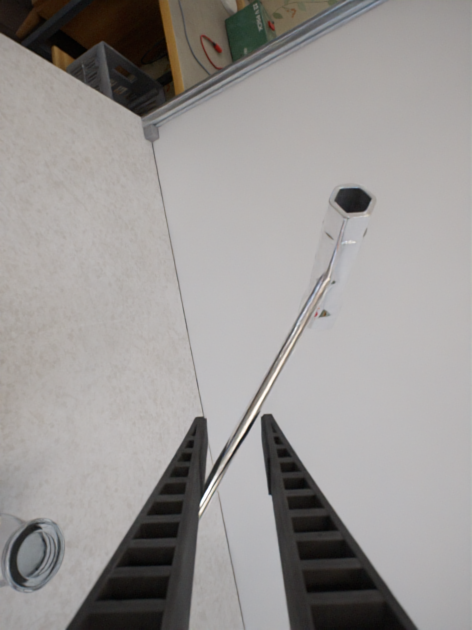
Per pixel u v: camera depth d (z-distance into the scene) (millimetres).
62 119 528
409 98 504
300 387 574
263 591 602
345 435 544
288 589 101
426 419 498
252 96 606
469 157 474
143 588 96
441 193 488
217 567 596
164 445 558
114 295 539
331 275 198
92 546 429
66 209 501
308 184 566
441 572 490
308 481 128
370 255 528
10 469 374
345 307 543
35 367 419
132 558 105
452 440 485
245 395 614
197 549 568
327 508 115
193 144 655
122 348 531
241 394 618
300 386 574
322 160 557
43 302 444
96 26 1428
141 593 96
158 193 678
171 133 676
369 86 527
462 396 479
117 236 569
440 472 491
